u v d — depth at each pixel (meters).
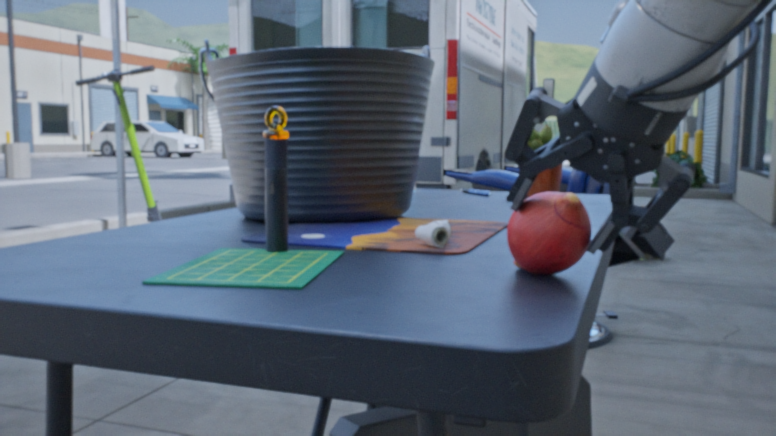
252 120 0.954
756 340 3.124
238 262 0.673
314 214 0.963
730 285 4.302
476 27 6.098
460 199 1.417
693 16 0.443
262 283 0.577
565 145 0.550
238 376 0.472
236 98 0.961
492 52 6.796
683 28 0.449
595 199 1.439
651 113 0.488
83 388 2.471
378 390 0.440
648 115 0.489
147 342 0.493
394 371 0.435
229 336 0.471
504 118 7.385
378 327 0.455
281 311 0.495
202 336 0.478
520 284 0.593
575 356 0.438
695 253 5.505
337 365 0.448
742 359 2.852
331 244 0.788
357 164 0.958
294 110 0.929
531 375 0.413
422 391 0.431
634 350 2.959
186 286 0.576
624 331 3.251
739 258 5.287
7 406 2.317
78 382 2.531
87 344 0.511
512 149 0.579
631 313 3.589
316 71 0.915
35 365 2.716
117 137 6.022
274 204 0.728
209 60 0.991
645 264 5.002
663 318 3.494
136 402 2.343
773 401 2.397
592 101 0.508
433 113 5.622
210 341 0.477
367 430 0.931
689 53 0.458
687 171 0.533
